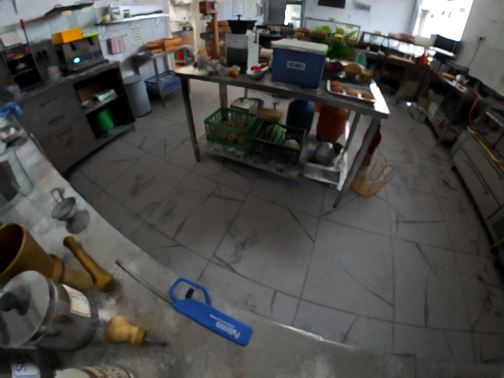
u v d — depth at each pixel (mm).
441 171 1714
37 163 465
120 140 2002
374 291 872
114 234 333
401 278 908
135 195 1411
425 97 2867
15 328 88
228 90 3254
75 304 169
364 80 1164
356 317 765
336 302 848
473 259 890
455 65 2305
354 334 692
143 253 312
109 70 1815
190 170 1697
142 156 1807
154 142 2006
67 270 247
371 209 1380
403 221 1261
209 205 1404
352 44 1068
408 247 1078
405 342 604
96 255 288
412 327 658
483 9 1779
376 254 1069
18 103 898
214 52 1437
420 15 4256
